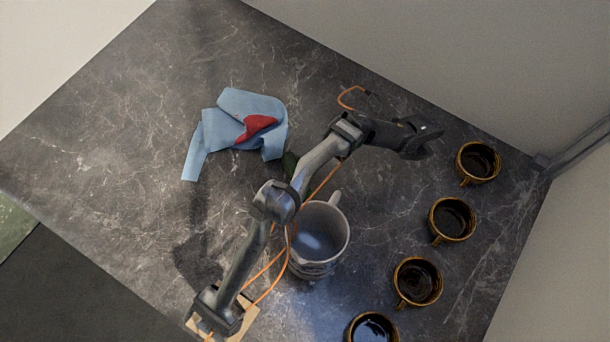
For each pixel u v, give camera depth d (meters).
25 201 1.221
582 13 0.921
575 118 1.140
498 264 1.197
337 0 1.297
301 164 0.822
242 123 1.330
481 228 1.240
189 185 1.261
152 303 1.119
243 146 1.315
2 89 1.213
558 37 0.993
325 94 1.412
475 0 1.040
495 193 1.287
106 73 1.414
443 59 1.241
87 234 1.189
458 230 1.224
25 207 1.214
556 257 0.988
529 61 1.086
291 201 0.797
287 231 0.924
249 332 1.099
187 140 1.322
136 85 1.399
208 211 1.230
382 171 1.304
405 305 1.142
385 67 1.407
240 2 1.566
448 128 1.376
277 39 1.501
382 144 1.024
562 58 1.028
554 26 0.979
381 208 1.254
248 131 1.277
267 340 1.093
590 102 1.077
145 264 1.160
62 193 1.235
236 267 0.903
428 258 1.197
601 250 0.825
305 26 1.476
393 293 1.154
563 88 1.090
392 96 1.419
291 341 1.094
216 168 1.287
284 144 1.329
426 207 1.260
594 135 1.098
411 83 1.396
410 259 1.154
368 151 1.330
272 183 0.818
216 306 0.964
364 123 0.964
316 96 1.408
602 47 0.953
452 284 1.170
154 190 1.250
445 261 1.195
